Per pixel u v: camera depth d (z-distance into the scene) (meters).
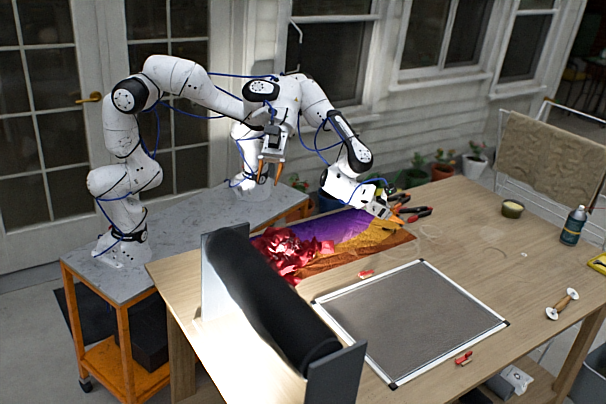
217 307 1.450
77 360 2.141
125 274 1.825
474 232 2.033
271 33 2.933
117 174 1.698
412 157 4.196
